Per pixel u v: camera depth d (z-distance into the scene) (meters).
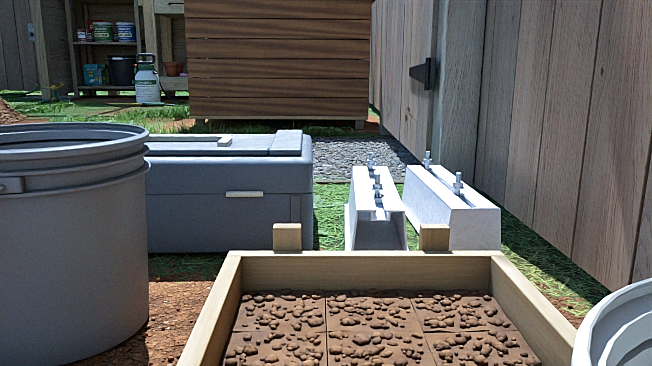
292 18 2.376
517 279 0.571
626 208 0.636
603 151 0.687
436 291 0.647
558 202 0.814
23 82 4.858
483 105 1.181
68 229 0.528
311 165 0.845
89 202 0.537
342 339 0.532
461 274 0.647
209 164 0.832
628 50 0.633
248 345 0.514
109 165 0.540
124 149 0.566
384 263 0.642
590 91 0.721
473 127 1.216
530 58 0.923
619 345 0.183
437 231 0.654
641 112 0.607
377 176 0.904
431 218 0.943
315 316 0.573
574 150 0.764
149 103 3.671
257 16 2.369
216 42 2.392
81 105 3.771
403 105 1.667
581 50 0.745
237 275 0.603
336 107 2.471
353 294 0.630
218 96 2.448
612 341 0.177
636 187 0.617
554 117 0.829
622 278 0.644
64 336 0.550
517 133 0.981
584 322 0.173
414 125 1.480
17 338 0.537
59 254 0.528
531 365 0.485
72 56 4.368
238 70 2.422
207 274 0.811
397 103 1.785
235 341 0.528
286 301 0.617
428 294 0.637
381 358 0.499
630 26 0.629
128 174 0.575
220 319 0.496
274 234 0.650
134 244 0.603
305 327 0.558
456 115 1.209
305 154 0.883
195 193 0.841
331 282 0.646
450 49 1.174
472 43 1.172
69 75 4.480
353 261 0.640
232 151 0.858
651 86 0.589
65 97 4.437
